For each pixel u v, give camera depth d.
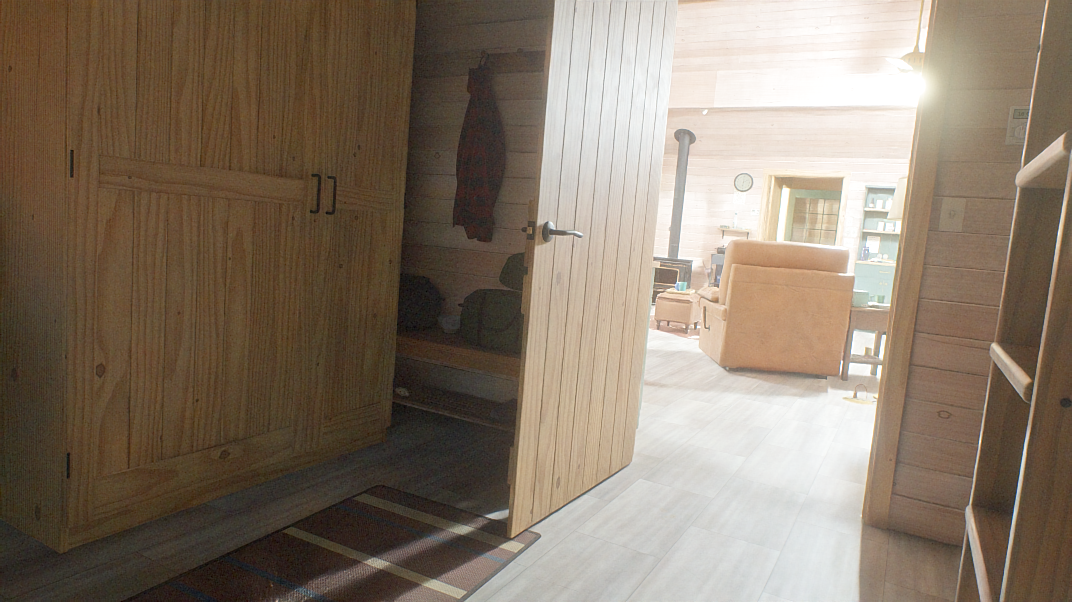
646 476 2.806
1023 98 2.211
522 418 2.091
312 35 2.338
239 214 2.181
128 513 2.005
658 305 7.187
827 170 9.032
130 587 1.713
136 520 2.030
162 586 1.723
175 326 2.037
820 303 5.098
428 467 2.705
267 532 2.059
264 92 2.207
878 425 2.456
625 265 2.616
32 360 1.867
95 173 1.783
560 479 2.365
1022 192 1.053
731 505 2.571
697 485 2.751
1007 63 2.228
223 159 2.108
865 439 3.640
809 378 5.231
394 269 2.851
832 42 7.340
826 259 5.157
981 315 2.297
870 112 8.072
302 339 2.462
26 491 1.920
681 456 3.101
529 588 1.863
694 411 3.935
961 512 2.354
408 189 3.485
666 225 10.174
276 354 2.377
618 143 2.432
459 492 2.482
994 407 1.084
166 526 2.045
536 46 3.085
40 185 1.800
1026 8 2.196
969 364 2.321
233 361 2.228
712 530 2.335
